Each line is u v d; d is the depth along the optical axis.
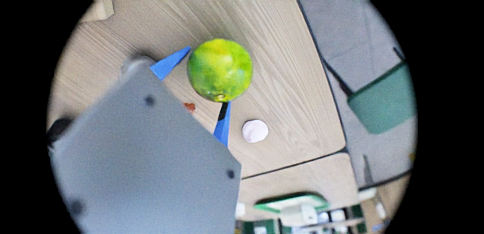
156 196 0.063
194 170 0.085
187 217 0.073
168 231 0.062
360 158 2.013
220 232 0.087
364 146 1.770
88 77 0.195
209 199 0.088
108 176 0.051
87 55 0.170
